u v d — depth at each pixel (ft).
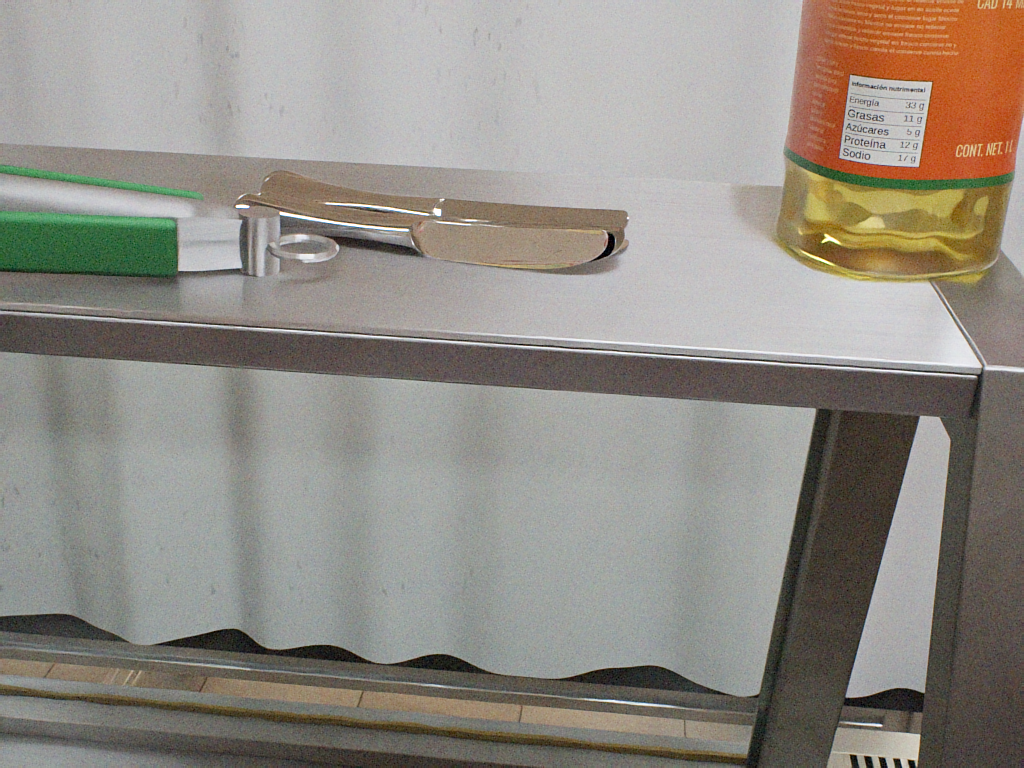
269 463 3.714
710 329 1.570
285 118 3.315
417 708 8.240
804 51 1.779
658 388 1.538
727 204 2.114
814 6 1.738
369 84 3.236
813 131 1.766
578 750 3.266
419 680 4.168
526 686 4.146
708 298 1.677
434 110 3.277
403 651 3.942
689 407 3.581
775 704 2.965
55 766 3.258
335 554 3.870
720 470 3.588
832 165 1.737
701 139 3.259
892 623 3.780
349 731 3.309
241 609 4.042
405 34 3.185
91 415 3.723
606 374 1.538
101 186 1.764
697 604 3.796
